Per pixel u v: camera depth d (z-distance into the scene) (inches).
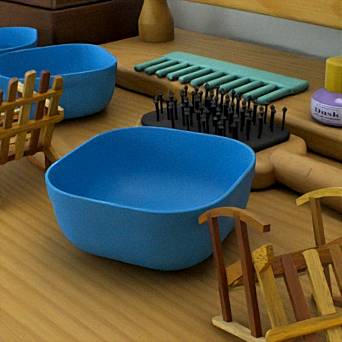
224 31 30.03
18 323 11.89
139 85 23.54
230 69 22.42
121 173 16.01
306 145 18.67
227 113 18.70
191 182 15.73
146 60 24.74
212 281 13.04
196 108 19.02
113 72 21.05
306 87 21.03
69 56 23.73
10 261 13.84
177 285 12.95
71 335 11.57
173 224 12.06
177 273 13.33
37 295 12.70
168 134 15.70
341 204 14.95
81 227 12.94
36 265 13.69
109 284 13.02
